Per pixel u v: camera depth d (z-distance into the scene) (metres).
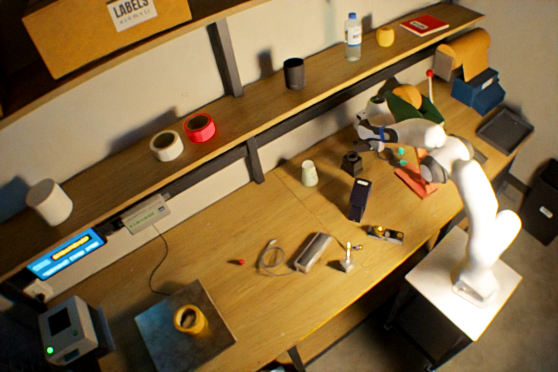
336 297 1.249
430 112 1.729
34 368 1.539
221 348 1.110
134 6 0.686
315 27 1.384
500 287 1.259
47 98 0.665
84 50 0.679
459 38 1.611
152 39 0.747
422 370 1.740
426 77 2.119
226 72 1.235
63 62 0.666
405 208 1.476
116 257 1.472
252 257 1.413
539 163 2.185
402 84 1.819
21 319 1.311
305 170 1.574
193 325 1.130
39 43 0.610
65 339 1.051
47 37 0.614
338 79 1.299
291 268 1.357
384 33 1.391
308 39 1.402
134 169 1.102
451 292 1.290
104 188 1.060
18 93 0.698
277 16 1.251
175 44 1.089
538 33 1.742
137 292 1.352
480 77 1.662
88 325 1.132
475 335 1.151
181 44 1.102
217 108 1.268
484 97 1.649
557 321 1.737
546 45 1.734
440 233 1.790
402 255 1.326
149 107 1.168
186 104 1.253
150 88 1.129
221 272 1.381
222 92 1.316
